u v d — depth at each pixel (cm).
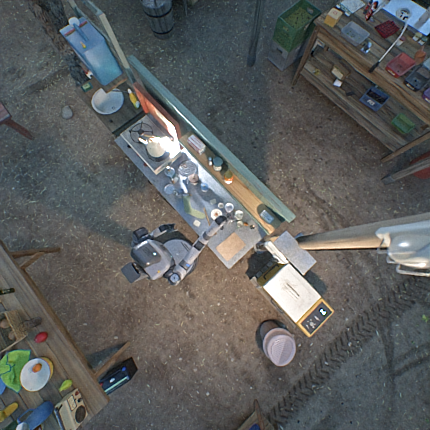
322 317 180.0
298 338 237.2
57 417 143.9
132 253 115.2
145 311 244.0
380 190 273.3
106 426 220.5
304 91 305.8
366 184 275.3
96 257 257.3
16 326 165.1
